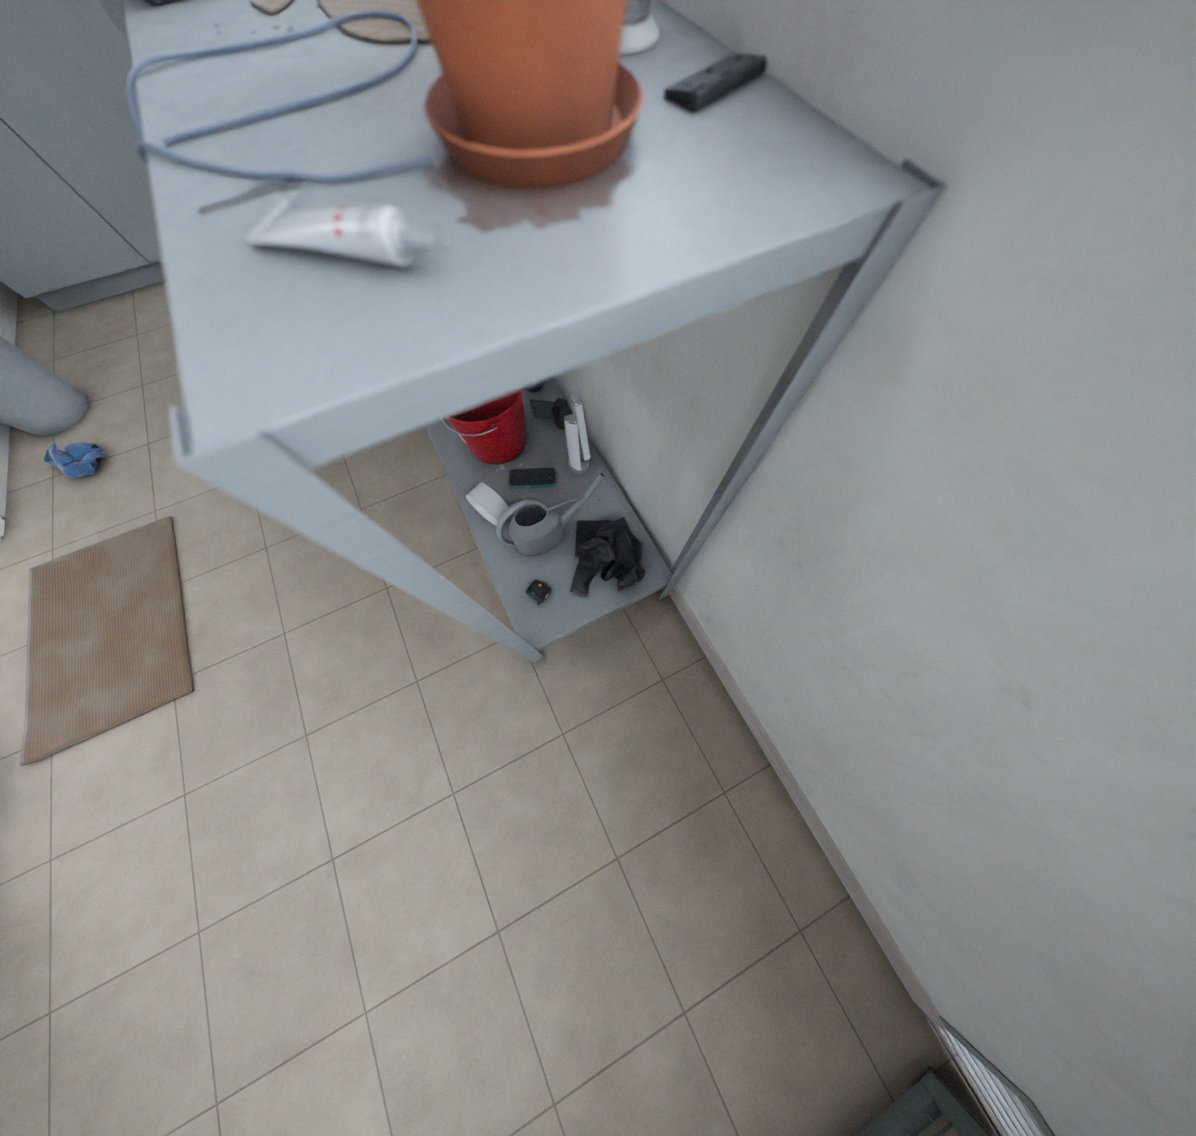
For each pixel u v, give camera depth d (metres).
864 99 0.230
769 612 0.599
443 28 0.170
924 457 0.288
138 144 0.227
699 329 0.457
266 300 0.179
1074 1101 0.452
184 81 0.258
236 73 0.261
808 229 0.195
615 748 0.889
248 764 0.884
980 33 0.182
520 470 0.981
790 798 0.850
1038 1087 0.504
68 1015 0.732
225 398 0.158
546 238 0.194
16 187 1.149
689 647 0.971
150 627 0.993
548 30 0.164
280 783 0.869
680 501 0.719
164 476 1.168
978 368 0.237
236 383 0.161
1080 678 0.259
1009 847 0.375
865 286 0.248
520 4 0.156
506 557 0.911
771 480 0.458
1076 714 0.271
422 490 1.143
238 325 0.173
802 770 0.751
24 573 1.058
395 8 0.289
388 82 0.255
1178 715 0.223
